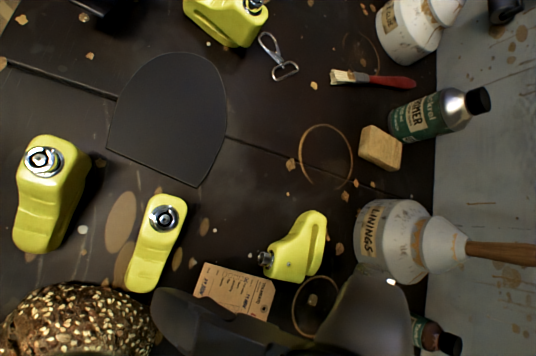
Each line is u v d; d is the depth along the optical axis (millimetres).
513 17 363
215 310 118
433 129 325
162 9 239
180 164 228
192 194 236
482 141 370
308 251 256
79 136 197
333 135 327
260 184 270
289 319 270
